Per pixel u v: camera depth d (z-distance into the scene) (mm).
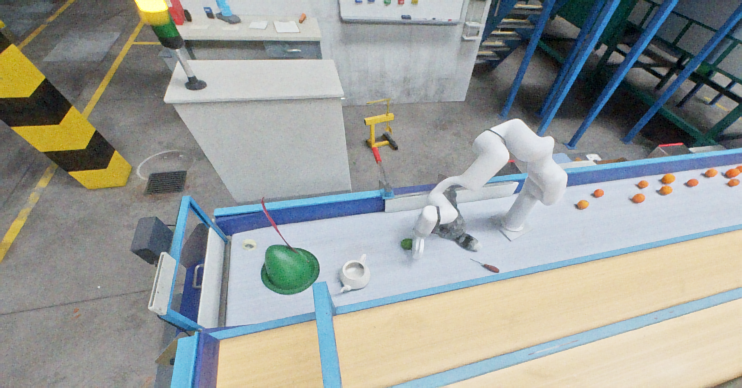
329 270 1105
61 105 2018
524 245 1279
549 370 846
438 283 1120
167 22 689
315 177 1149
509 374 827
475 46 3404
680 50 3125
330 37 2944
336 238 1198
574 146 3579
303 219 1222
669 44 3209
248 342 807
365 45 3090
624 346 914
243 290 1023
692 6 2961
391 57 3263
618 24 3683
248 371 764
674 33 3150
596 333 821
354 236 1213
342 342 833
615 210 1480
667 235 1410
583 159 2011
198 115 837
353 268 1106
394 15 2910
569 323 942
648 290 1053
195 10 2511
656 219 1471
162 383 1288
